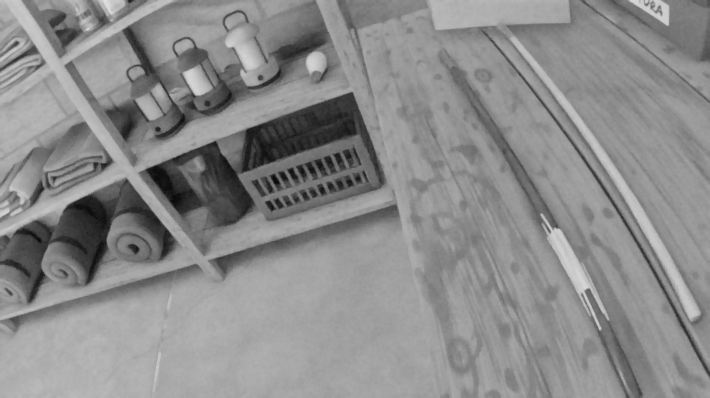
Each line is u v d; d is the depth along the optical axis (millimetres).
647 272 244
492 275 285
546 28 487
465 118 409
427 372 1124
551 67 427
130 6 1085
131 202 1528
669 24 388
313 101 1163
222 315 1482
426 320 278
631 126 334
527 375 230
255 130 1610
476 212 327
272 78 1266
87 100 1073
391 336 1236
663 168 293
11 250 1664
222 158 1488
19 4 856
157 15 1347
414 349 1185
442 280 295
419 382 1111
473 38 516
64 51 997
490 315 265
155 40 1406
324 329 1322
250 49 1202
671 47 392
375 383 1147
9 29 1260
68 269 1539
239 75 1437
